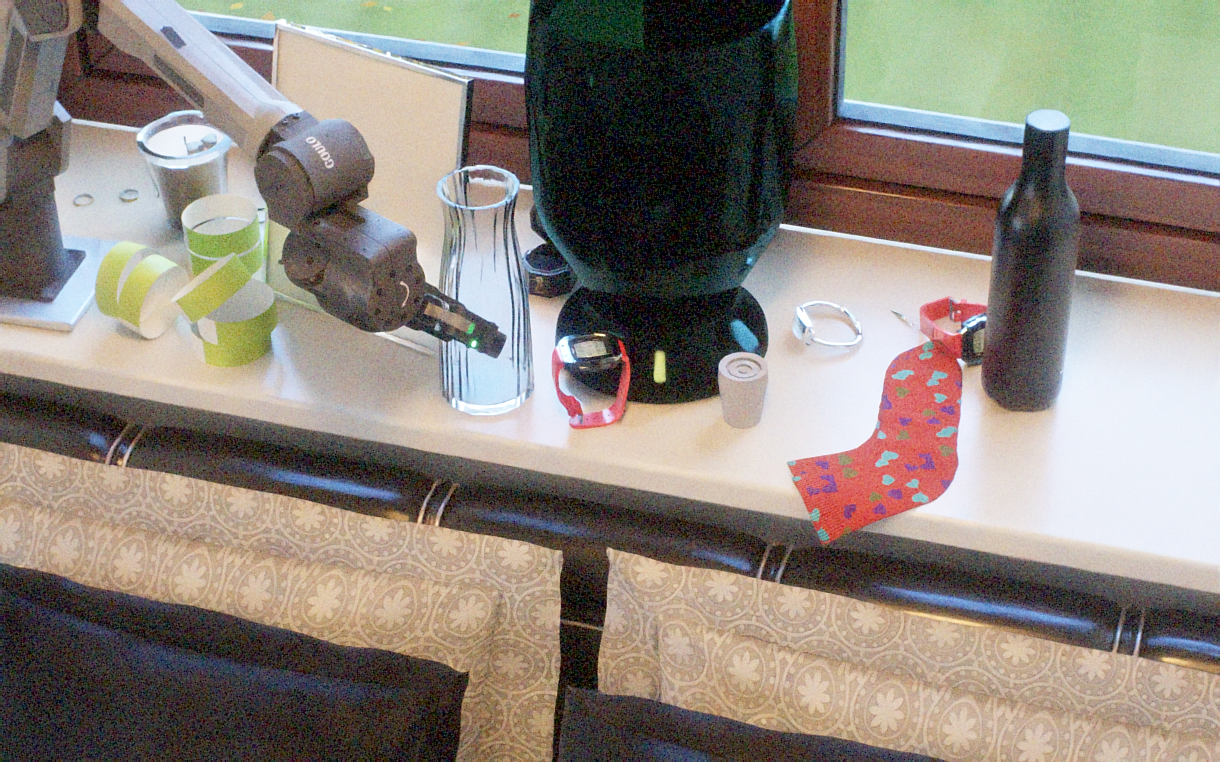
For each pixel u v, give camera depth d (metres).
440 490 2.078
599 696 1.905
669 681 1.963
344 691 1.928
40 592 2.018
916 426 2.040
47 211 2.178
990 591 1.955
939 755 1.873
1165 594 1.971
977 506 1.961
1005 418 2.054
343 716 1.916
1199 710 1.844
